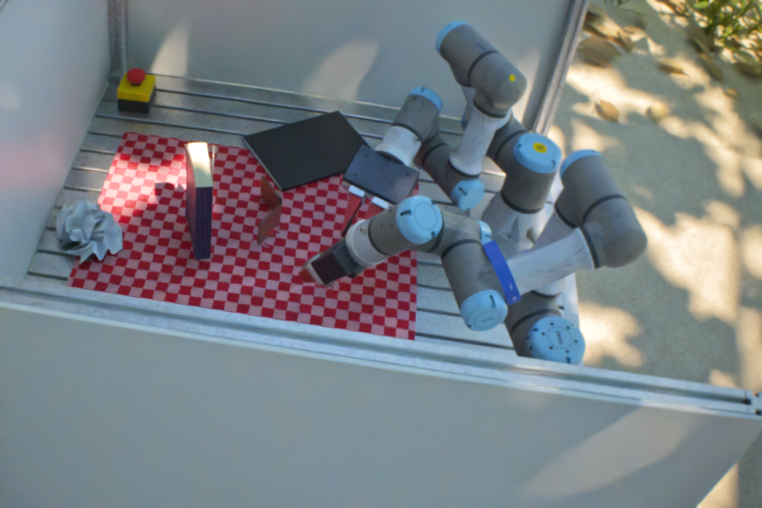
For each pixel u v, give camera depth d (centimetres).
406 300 158.3
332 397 82.0
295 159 179.4
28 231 156.4
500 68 137.0
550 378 77.3
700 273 269.9
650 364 244.9
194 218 156.0
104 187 173.5
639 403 75.8
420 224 118.3
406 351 79.2
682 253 275.4
